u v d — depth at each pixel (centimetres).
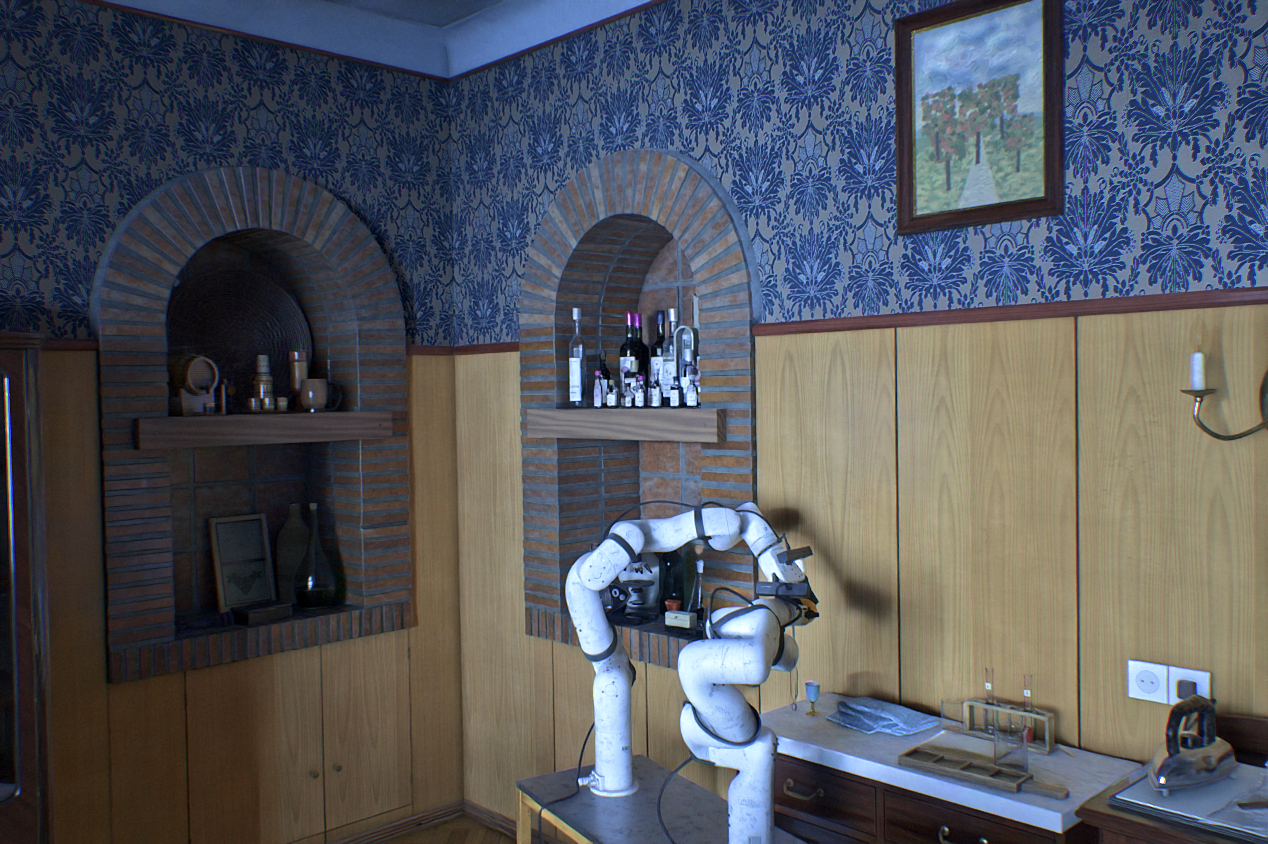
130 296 343.6
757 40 318.7
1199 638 235.0
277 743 380.7
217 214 362.9
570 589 280.1
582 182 369.6
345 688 398.7
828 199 302.4
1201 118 233.1
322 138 392.9
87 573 337.5
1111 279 247.6
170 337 383.9
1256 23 225.1
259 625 374.7
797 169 309.7
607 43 364.4
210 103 364.7
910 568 285.4
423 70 421.9
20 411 282.9
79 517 335.7
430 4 390.0
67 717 333.9
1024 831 221.8
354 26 398.8
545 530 389.9
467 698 431.6
